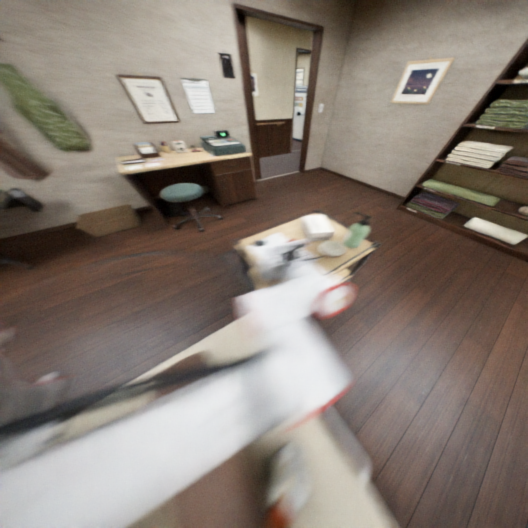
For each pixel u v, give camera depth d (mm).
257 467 398
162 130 1686
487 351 1000
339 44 2014
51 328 1053
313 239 710
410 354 981
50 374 874
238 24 1567
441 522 595
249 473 347
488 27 1316
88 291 1250
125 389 170
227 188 1976
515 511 613
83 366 911
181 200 1509
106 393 164
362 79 2110
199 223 1784
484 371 927
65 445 150
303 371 208
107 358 941
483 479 664
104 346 984
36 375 879
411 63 1712
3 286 1269
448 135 1776
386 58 1848
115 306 1167
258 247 685
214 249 1608
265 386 190
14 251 1542
